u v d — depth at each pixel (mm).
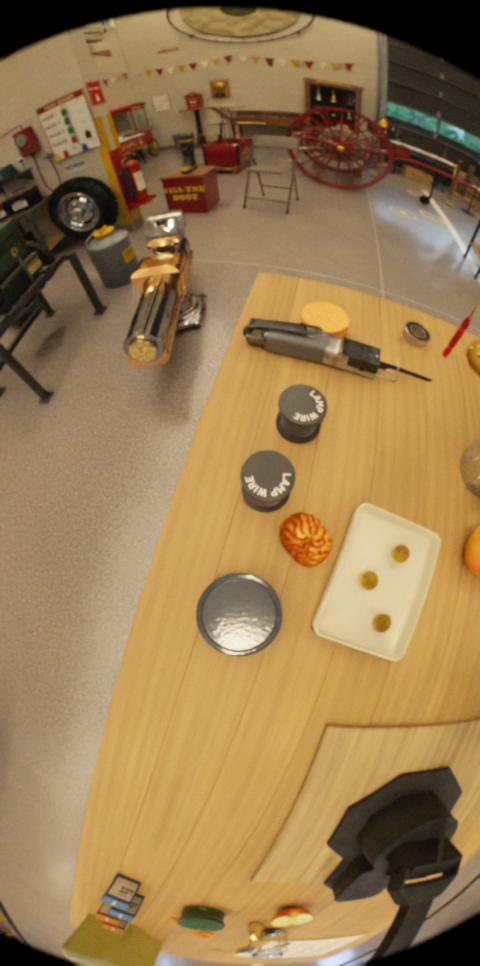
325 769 261
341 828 215
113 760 293
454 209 2181
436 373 405
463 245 1805
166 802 269
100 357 1580
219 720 305
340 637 316
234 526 370
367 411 396
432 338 427
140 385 1485
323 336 391
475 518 337
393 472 368
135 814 262
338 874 173
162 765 289
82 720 1050
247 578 308
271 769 277
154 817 260
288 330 389
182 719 308
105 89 1391
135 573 1224
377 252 1717
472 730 240
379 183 2352
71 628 1178
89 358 1590
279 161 2688
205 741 297
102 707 1067
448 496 351
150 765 290
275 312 463
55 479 1386
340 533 355
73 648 1152
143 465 1355
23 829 787
